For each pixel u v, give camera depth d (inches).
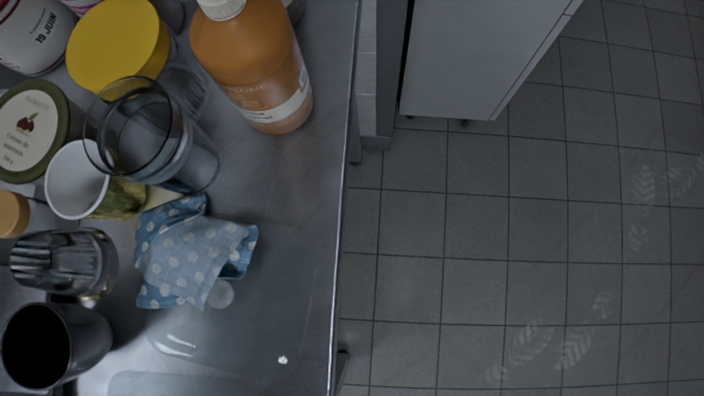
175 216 17.05
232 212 18.11
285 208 18.15
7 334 13.45
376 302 51.89
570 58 57.78
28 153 15.13
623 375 50.00
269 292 17.53
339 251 17.91
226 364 16.97
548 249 53.02
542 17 29.67
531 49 34.42
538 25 30.78
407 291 52.13
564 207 53.97
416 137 55.54
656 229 53.44
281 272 17.68
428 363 50.57
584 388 49.79
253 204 18.18
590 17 59.10
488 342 51.00
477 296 52.01
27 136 15.26
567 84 57.04
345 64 19.31
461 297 52.00
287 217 18.08
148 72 14.01
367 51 31.59
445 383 50.12
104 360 16.89
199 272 16.47
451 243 53.17
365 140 52.67
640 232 53.37
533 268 52.60
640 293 51.92
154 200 18.19
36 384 13.30
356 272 52.53
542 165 54.95
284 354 17.08
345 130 18.76
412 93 45.55
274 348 17.12
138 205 17.62
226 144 18.64
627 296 51.87
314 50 19.44
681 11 59.73
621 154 55.28
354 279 52.38
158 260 16.35
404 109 50.21
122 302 17.37
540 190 54.36
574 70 57.44
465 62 37.88
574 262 52.71
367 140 52.63
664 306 51.56
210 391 16.75
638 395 49.47
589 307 51.67
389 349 50.88
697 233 53.31
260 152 18.58
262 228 18.00
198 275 16.49
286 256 17.79
